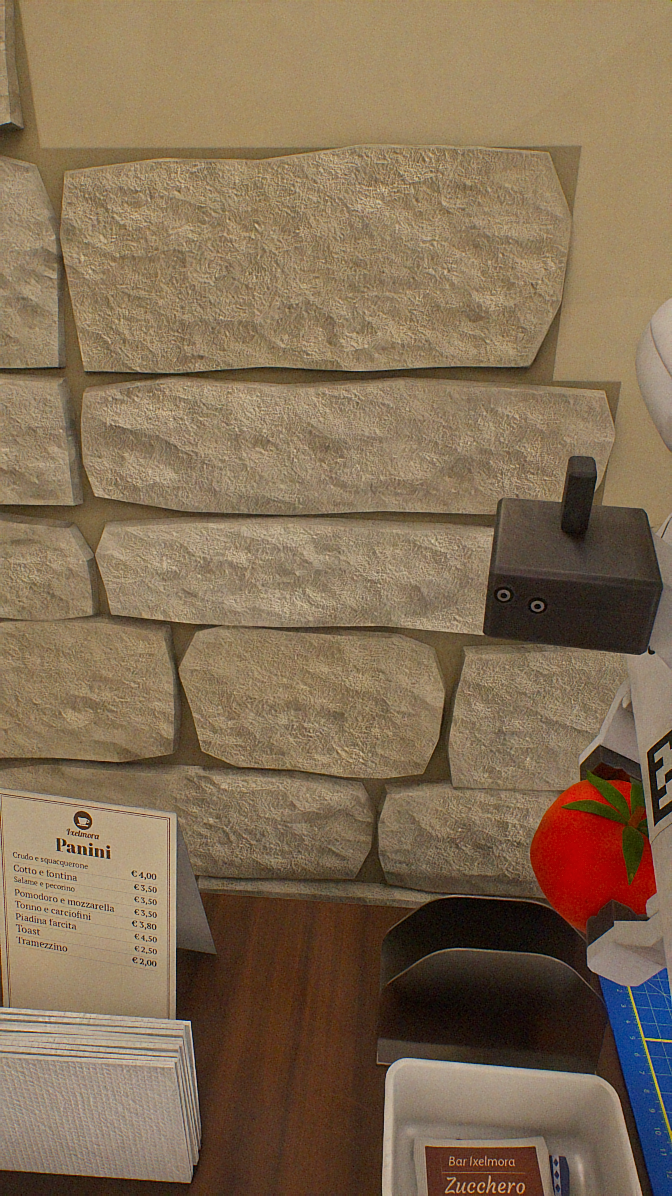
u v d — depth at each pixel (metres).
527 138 0.385
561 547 0.200
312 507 0.473
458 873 0.585
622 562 0.194
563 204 0.391
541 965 0.387
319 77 0.382
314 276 0.414
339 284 0.414
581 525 0.204
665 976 0.471
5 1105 0.351
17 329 0.442
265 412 0.447
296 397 0.442
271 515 0.483
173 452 0.461
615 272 0.408
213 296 0.423
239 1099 0.406
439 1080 0.376
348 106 0.386
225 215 0.405
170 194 0.404
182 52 0.383
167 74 0.387
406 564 0.477
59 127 0.402
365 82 0.381
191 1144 0.368
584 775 0.293
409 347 0.426
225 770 0.571
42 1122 0.355
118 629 0.517
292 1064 0.423
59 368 0.455
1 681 0.543
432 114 0.384
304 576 0.489
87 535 0.501
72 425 0.466
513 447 0.445
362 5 0.368
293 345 0.432
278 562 0.485
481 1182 0.359
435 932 0.431
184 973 0.475
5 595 0.513
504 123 0.383
